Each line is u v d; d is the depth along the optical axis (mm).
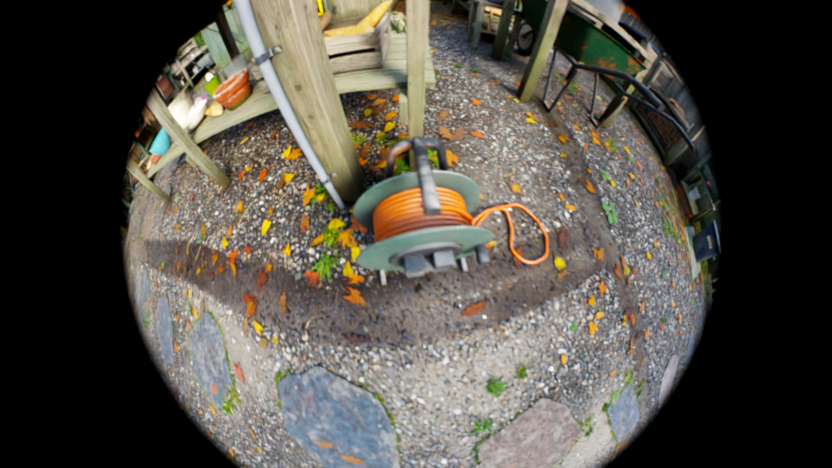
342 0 1166
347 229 599
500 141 755
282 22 134
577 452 263
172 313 399
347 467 296
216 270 522
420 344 496
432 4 2100
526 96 862
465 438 371
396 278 557
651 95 212
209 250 548
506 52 1126
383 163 688
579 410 368
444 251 374
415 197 353
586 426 320
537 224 631
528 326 508
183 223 583
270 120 822
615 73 328
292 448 300
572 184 704
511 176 694
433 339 500
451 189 387
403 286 550
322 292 534
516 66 1071
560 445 305
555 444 313
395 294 541
